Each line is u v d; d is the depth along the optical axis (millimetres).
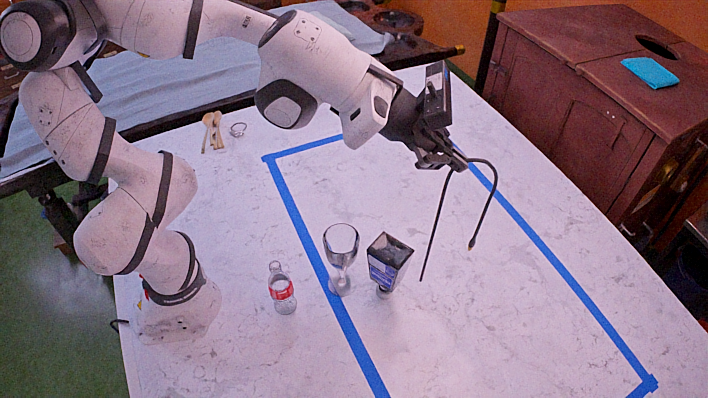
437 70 550
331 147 1253
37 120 505
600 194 1179
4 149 1438
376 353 818
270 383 767
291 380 774
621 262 967
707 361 756
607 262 968
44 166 1303
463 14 2888
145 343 798
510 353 813
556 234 1034
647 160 965
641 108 938
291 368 791
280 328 852
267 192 1122
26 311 1721
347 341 836
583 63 1082
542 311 880
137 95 1567
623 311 867
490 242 1016
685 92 1029
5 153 1363
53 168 1331
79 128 532
